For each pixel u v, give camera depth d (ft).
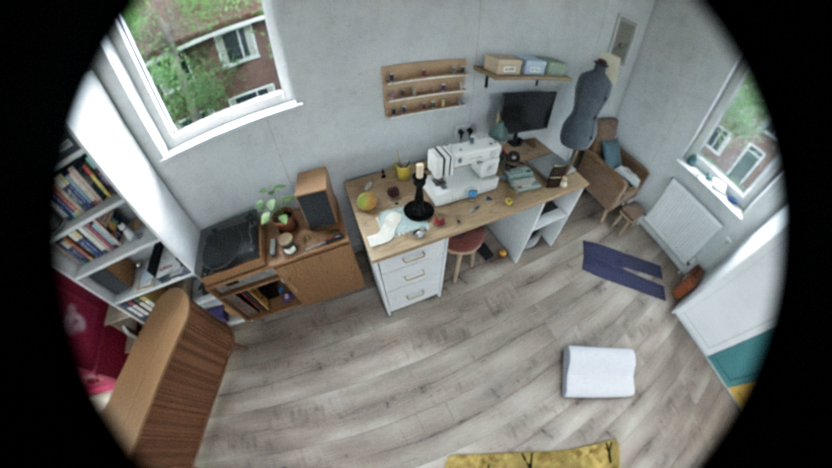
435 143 5.483
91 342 3.005
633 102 6.349
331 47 3.234
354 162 5.021
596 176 7.064
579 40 4.531
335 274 5.037
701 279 5.190
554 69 4.321
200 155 3.391
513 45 4.255
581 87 4.601
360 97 4.079
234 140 3.563
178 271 3.715
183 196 3.676
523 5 3.598
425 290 5.579
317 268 4.680
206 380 3.616
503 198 4.784
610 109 6.897
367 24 3.166
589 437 3.744
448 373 4.996
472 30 3.790
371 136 4.750
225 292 4.263
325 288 5.245
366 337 5.517
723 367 3.591
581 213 7.949
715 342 3.881
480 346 5.361
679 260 6.258
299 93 3.565
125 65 1.911
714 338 3.917
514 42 4.207
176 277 3.600
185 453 2.649
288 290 5.618
